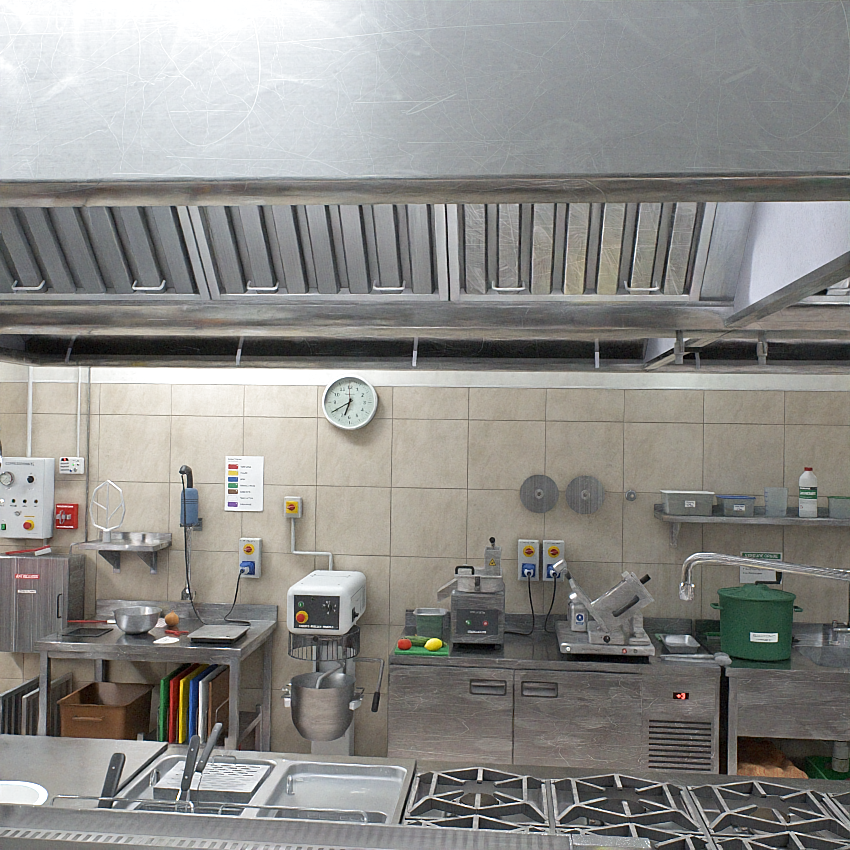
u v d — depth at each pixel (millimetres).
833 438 4891
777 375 4929
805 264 1430
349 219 1821
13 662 5285
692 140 803
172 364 3250
